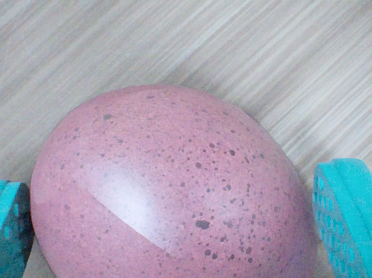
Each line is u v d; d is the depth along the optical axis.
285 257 0.123
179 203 0.109
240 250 0.113
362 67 0.179
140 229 0.109
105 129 0.115
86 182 0.112
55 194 0.115
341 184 0.121
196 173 0.111
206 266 0.111
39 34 0.148
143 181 0.109
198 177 0.111
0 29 0.145
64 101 0.155
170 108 0.119
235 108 0.132
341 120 0.182
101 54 0.154
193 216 0.110
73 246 0.114
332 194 0.119
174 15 0.157
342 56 0.176
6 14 0.144
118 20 0.153
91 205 0.111
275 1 0.165
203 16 0.160
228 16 0.162
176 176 0.111
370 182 0.120
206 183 0.112
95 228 0.111
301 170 0.182
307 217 0.132
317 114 0.179
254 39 0.166
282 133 0.177
